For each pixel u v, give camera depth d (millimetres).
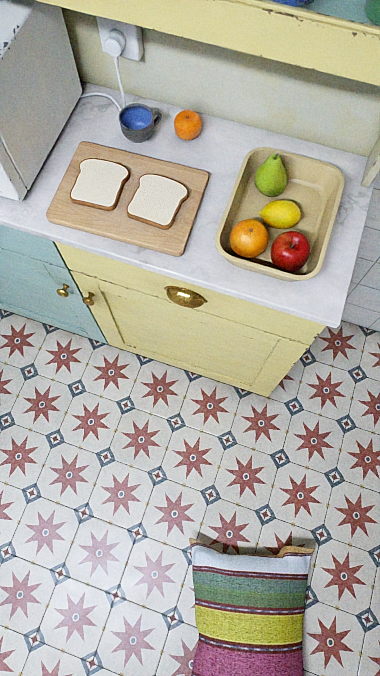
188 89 989
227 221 893
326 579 1490
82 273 1112
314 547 1522
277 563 1406
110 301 1248
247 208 950
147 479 1594
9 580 1489
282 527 1542
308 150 1003
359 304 1634
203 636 1359
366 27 485
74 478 1595
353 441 1637
